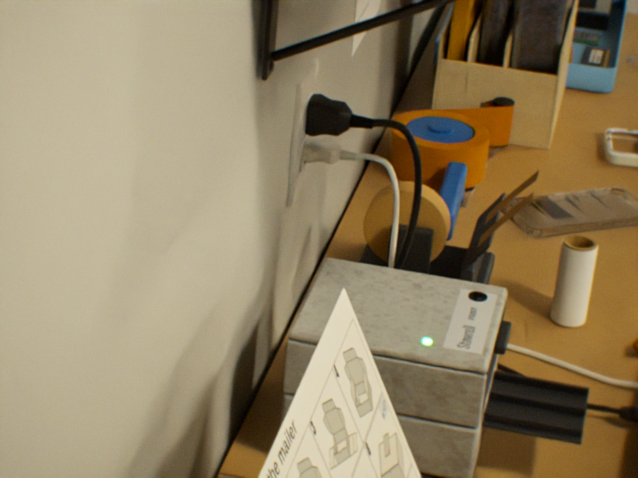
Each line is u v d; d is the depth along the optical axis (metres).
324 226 1.703
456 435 1.322
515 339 1.574
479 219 1.662
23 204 0.801
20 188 0.794
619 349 1.573
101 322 0.966
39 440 0.888
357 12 1.678
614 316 1.629
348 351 1.182
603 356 1.559
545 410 1.370
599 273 1.707
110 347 0.993
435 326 1.341
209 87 1.127
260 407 1.436
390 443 1.216
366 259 1.650
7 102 0.758
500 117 1.945
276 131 1.377
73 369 0.927
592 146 1.998
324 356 1.137
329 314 1.345
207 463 1.327
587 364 1.543
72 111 0.851
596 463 1.400
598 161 1.959
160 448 1.161
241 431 1.401
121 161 0.951
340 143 1.715
